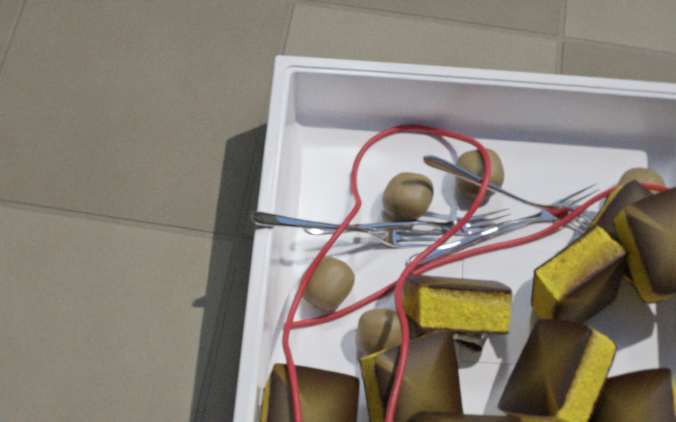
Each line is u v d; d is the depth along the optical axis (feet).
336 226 3.399
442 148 3.719
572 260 3.232
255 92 3.967
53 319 3.576
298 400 3.029
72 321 3.574
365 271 3.520
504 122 3.721
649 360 3.396
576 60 4.045
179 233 3.718
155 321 3.578
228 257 3.681
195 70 4.006
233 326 3.574
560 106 3.623
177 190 3.789
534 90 3.563
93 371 3.500
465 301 3.219
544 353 3.192
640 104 3.581
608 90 3.550
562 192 3.653
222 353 3.533
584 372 3.081
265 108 3.937
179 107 3.936
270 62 4.024
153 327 3.569
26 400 3.455
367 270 3.522
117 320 3.578
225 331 3.566
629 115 3.636
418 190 3.496
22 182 3.797
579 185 3.665
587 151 3.720
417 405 3.132
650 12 4.148
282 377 3.098
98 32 4.077
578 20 4.125
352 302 3.473
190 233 3.718
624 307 3.475
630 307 3.475
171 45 4.053
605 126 3.697
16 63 4.014
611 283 3.315
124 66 4.011
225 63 4.020
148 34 4.074
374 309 3.332
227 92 3.965
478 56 4.046
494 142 3.731
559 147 3.725
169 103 3.943
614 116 3.647
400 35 4.083
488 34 4.091
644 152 3.721
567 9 4.147
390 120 3.746
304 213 3.605
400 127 3.726
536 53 4.056
